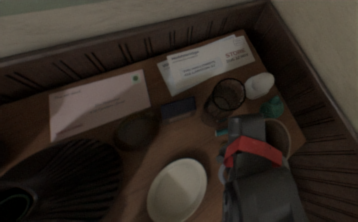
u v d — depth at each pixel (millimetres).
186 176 445
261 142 286
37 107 407
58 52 359
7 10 179
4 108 388
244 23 719
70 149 340
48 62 365
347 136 535
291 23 612
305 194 844
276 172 249
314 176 743
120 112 455
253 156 276
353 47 462
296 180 873
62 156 320
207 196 443
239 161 267
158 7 423
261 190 223
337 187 649
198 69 576
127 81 492
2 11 178
